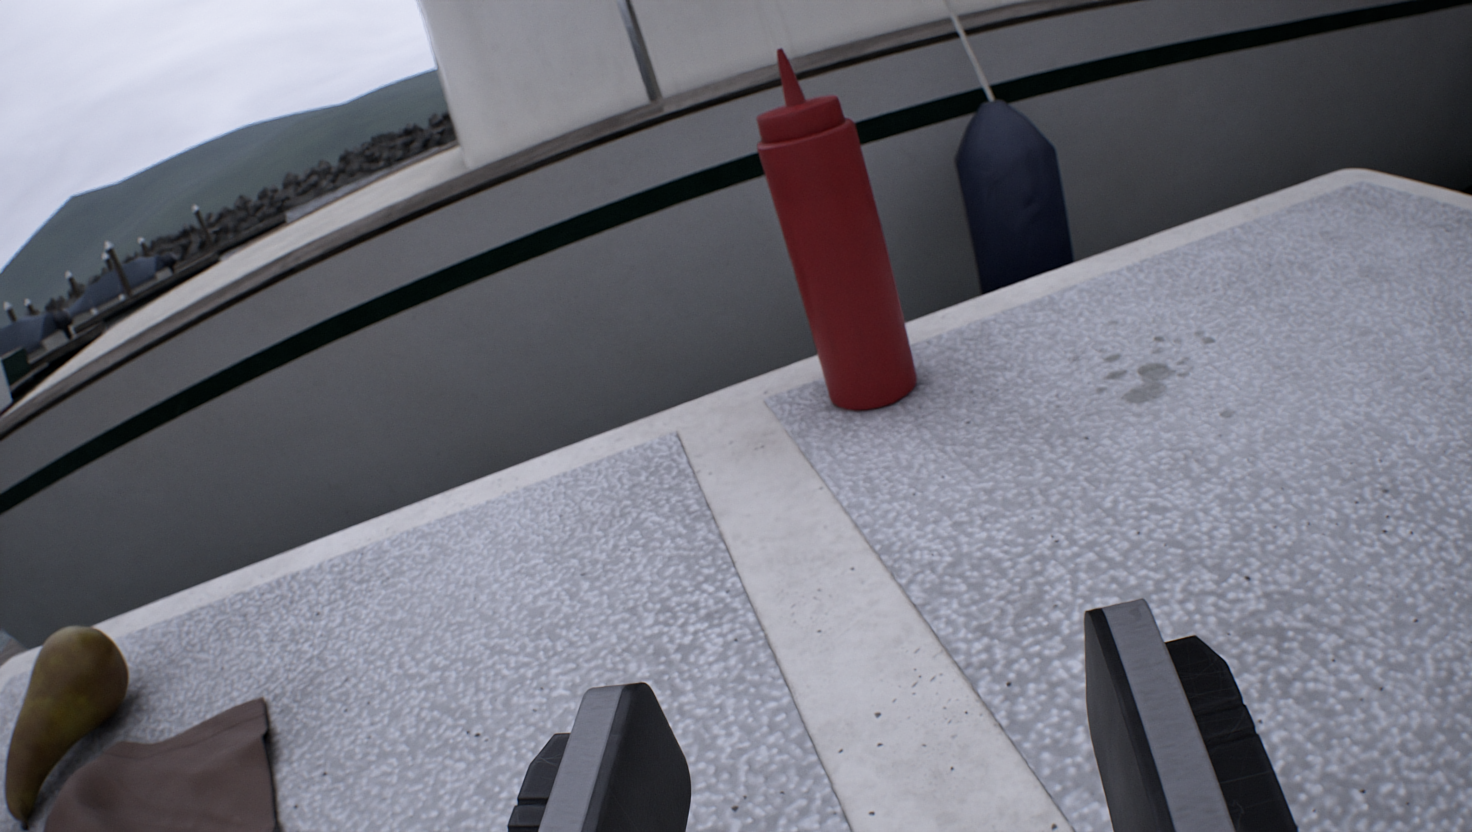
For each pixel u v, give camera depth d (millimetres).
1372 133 1922
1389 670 212
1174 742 66
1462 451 278
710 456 501
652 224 1587
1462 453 277
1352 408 335
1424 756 180
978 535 357
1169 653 79
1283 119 1779
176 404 1566
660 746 100
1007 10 1466
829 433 480
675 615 373
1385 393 334
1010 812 232
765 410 534
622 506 476
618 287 1664
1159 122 1695
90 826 284
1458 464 273
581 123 1843
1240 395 379
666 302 1717
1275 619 254
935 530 370
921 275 1843
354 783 325
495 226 1510
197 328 1474
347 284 1506
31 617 1854
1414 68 1772
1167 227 1946
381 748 343
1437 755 178
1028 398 445
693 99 1455
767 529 415
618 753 88
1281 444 334
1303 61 1661
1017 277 1471
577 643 375
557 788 85
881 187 1652
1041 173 1384
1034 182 1381
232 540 1859
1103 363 453
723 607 368
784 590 368
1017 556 336
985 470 399
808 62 1459
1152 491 341
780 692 311
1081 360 464
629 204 1547
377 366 1642
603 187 1512
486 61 1769
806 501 427
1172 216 1923
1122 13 1485
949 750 262
